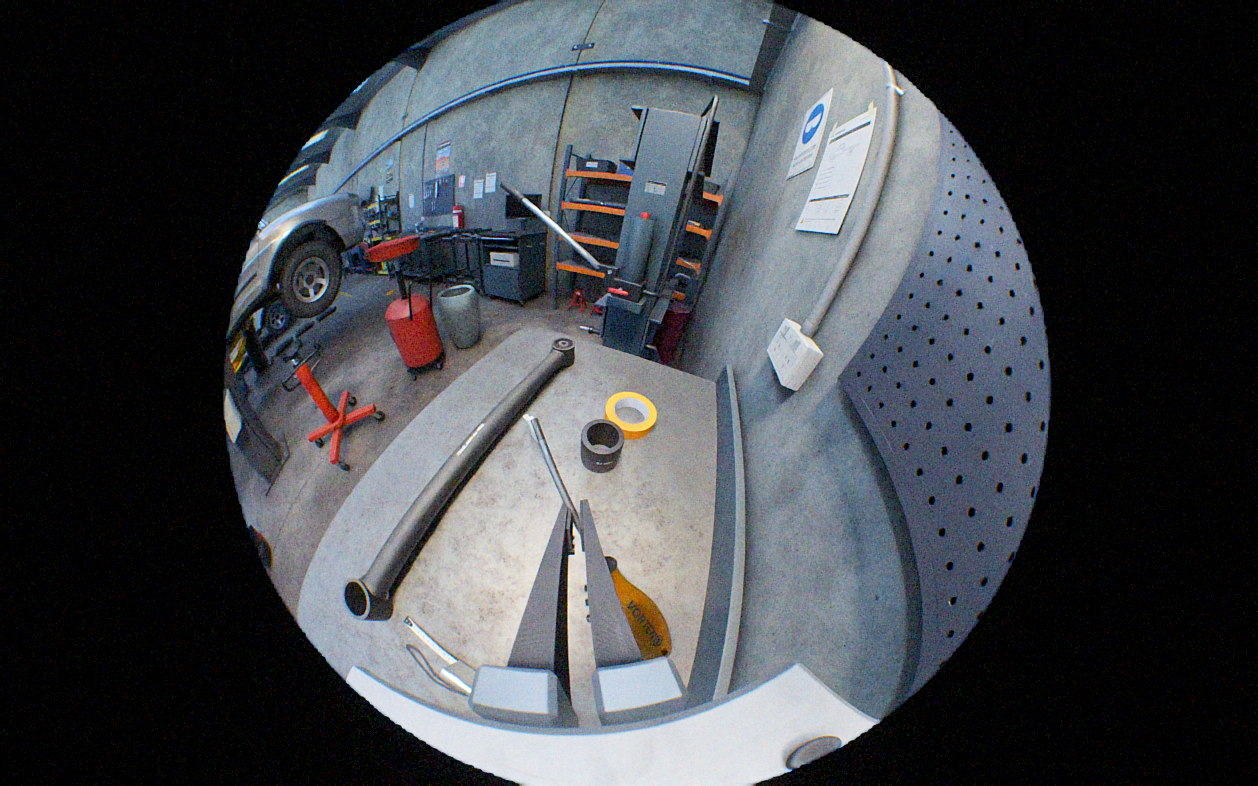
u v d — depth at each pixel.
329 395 0.979
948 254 0.058
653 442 0.489
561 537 0.079
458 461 0.305
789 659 0.099
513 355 0.603
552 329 2.407
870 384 0.157
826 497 0.187
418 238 0.954
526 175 2.073
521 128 1.602
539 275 2.726
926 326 0.095
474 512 0.294
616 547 0.315
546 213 2.384
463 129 1.502
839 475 0.181
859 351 0.180
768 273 0.555
